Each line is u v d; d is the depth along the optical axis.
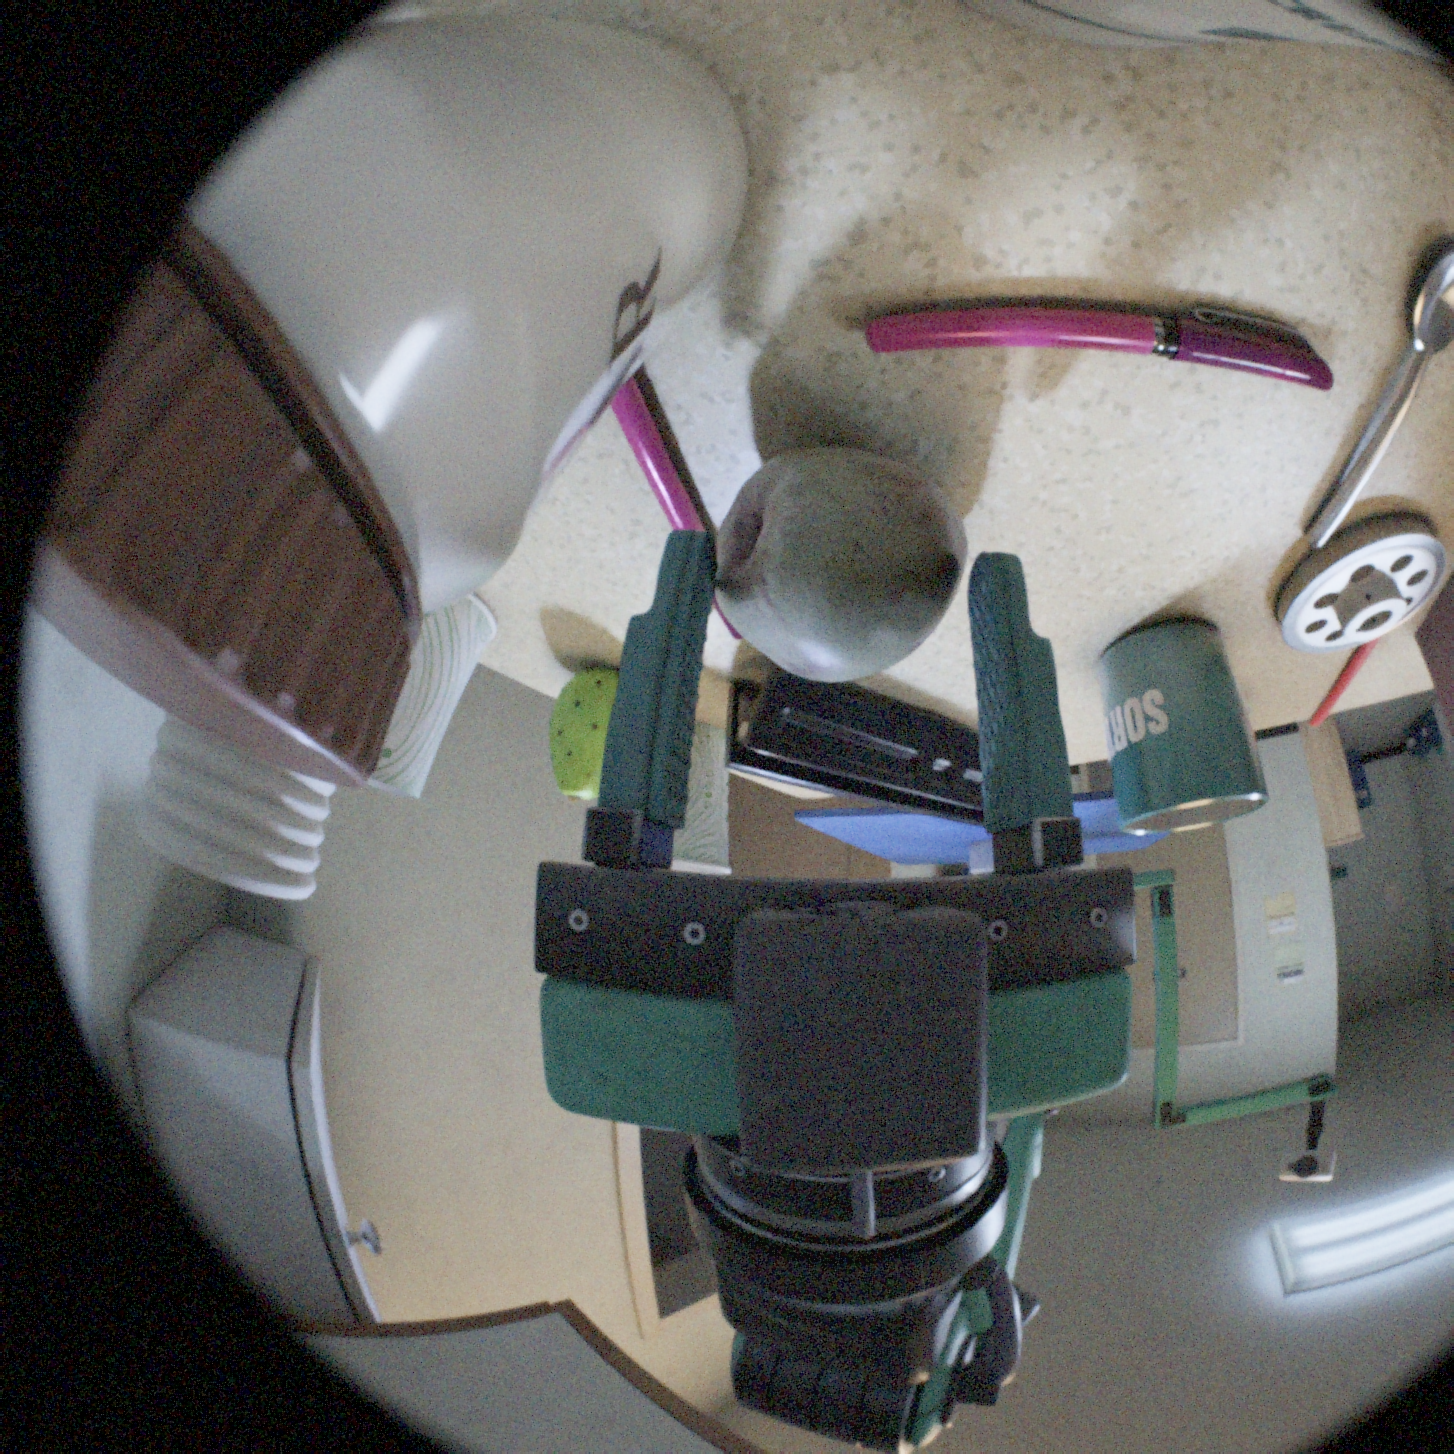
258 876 0.052
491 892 0.539
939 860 0.945
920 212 0.071
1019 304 0.092
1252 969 2.140
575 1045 0.056
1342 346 0.073
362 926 0.348
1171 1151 1.611
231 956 0.124
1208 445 0.122
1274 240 0.055
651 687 0.093
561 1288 0.293
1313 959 1.940
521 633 0.233
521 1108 0.444
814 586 0.104
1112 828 0.635
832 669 0.124
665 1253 1.201
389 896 0.397
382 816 0.416
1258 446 0.117
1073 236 0.072
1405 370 0.068
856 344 0.106
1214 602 0.199
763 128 0.050
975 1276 0.051
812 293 0.092
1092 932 0.077
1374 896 2.809
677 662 0.096
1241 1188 1.063
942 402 0.123
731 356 0.107
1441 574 0.128
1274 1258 0.551
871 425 0.131
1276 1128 1.434
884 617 0.113
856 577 0.105
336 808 0.355
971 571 0.132
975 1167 0.058
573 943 0.063
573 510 0.155
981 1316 0.061
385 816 0.420
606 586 0.200
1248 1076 1.849
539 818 0.644
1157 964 0.605
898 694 0.303
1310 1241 0.506
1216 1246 0.761
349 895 0.344
